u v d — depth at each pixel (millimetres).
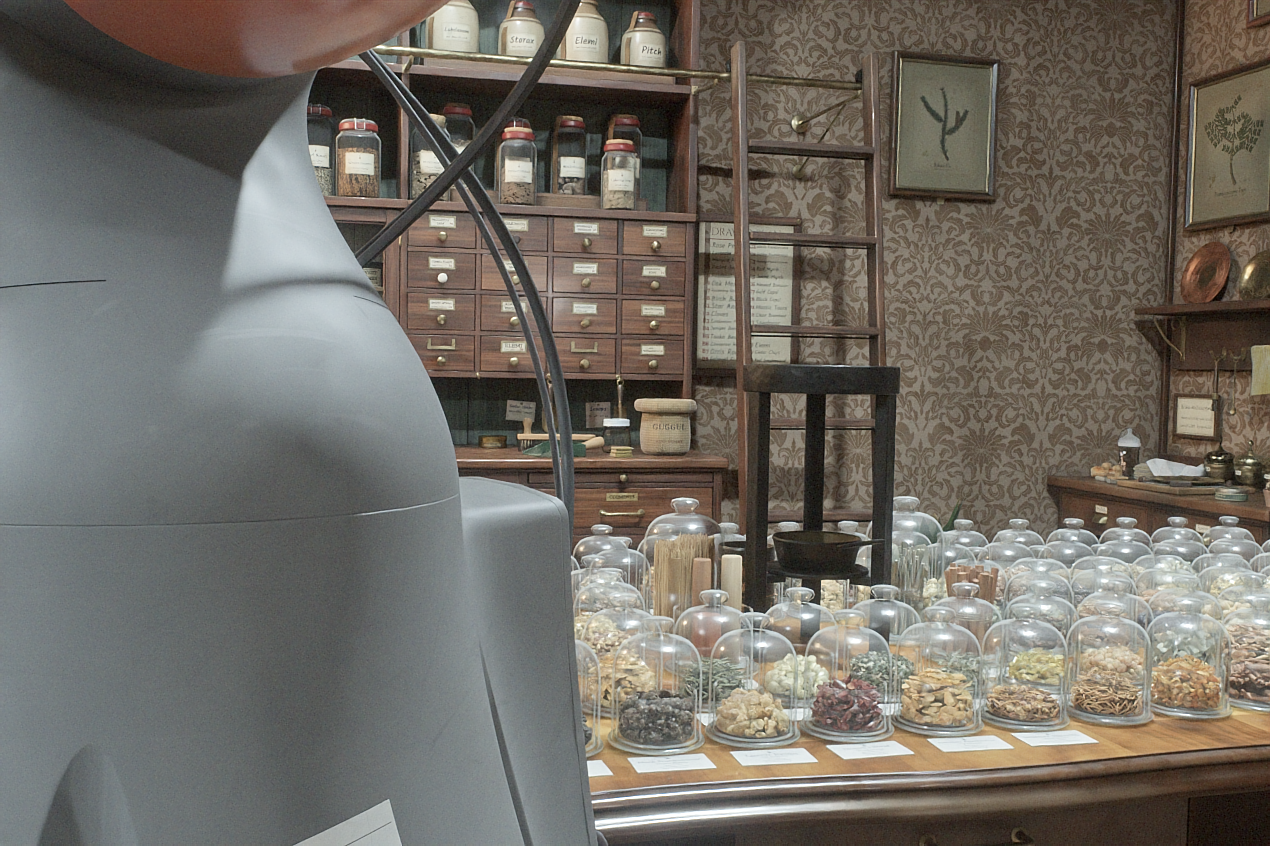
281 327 324
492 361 3492
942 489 4124
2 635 286
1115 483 3918
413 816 323
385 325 367
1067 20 4141
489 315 3483
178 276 323
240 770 295
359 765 313
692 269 3618
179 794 288
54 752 283
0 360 297
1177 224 4251
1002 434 4165
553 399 3762
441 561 352
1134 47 4207
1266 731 1331
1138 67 4214
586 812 454
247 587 300
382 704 321
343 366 329
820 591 1750
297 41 326
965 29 4050
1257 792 1333
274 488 304
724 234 3884
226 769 293
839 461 4027
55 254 317
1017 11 4089
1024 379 4173
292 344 322
